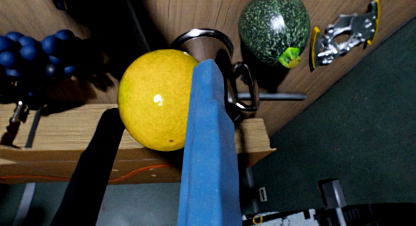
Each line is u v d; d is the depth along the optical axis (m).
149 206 0.823
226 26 0.280
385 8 0.267
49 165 0.434
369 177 0.367
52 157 0.379
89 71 0.317
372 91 0.365
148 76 0.103
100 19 0.233
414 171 0.291
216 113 0.072
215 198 0.051
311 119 0.563
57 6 0.183
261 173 0.870
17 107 0.338
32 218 0.682
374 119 0.361
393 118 0.323
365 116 0.383
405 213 2.301
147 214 0.804
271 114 0.593
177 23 0.263
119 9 0.227
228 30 0.287
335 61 0.386
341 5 0.257
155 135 0.106
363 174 0.382
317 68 0.403
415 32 0.287
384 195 0.335
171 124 0.104
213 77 0.093
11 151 0.320
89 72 0.319
